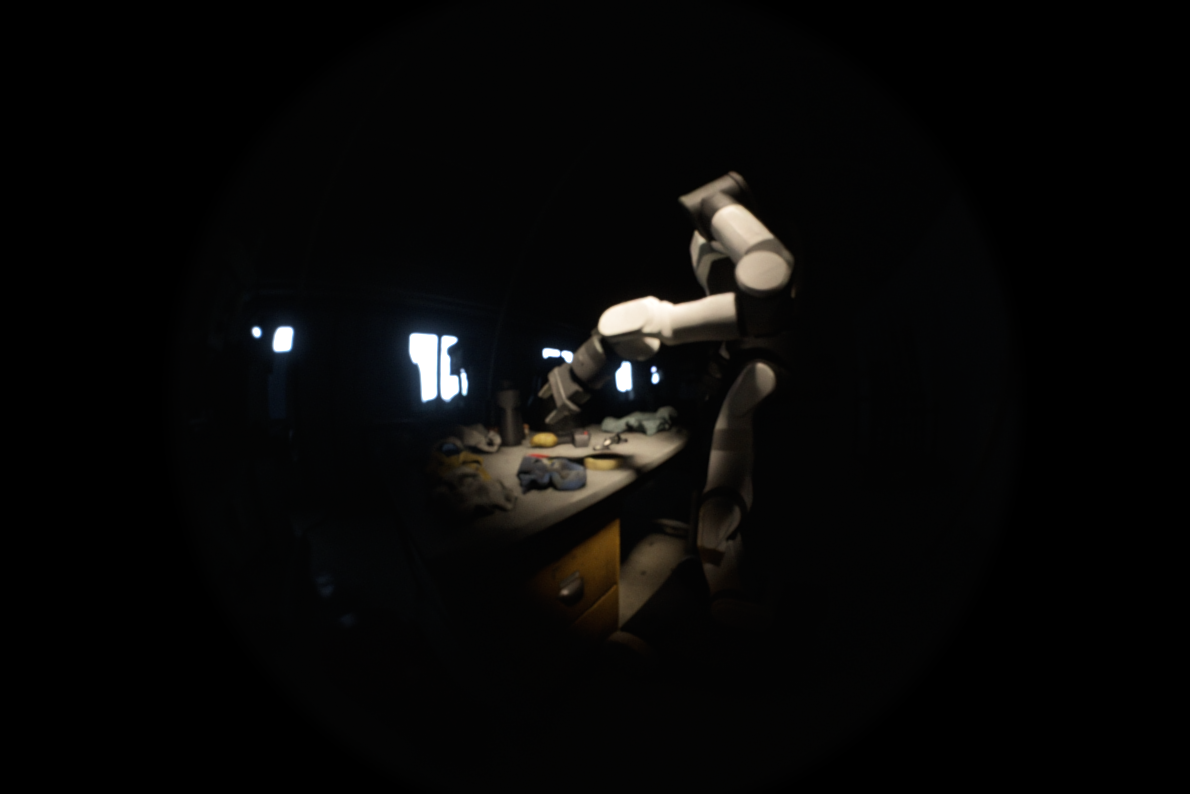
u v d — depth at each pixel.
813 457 2.479
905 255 1.929
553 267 3.197
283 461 0.439
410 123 0.817
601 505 0.520
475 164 1.608
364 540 1.052
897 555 0.442
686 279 5.646
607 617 0.603
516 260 2.753
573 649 0.469
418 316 2.417
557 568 0.459
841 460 2.090
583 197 2.671
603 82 1.188
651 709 0.320
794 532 1.124
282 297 0.970
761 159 2.352
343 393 1.738
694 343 8.402
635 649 0.473
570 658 0.455
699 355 8.257
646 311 0.373
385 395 2.151
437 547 0.232
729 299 0.307
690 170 2.778
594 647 0.543
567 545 0.488
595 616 0.555
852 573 0.564
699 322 0.341
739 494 0.532
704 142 2.206
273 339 0.734
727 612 0.476
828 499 1.361
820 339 5.610
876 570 0.471
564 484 0.457
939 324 0.657
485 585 0.315
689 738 0.178
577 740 0.214
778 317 0.283
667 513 1.775
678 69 0.957
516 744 0.173
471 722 0.189
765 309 0.271
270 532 0.370
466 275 2.377
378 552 0.986
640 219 3.475
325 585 0.505
